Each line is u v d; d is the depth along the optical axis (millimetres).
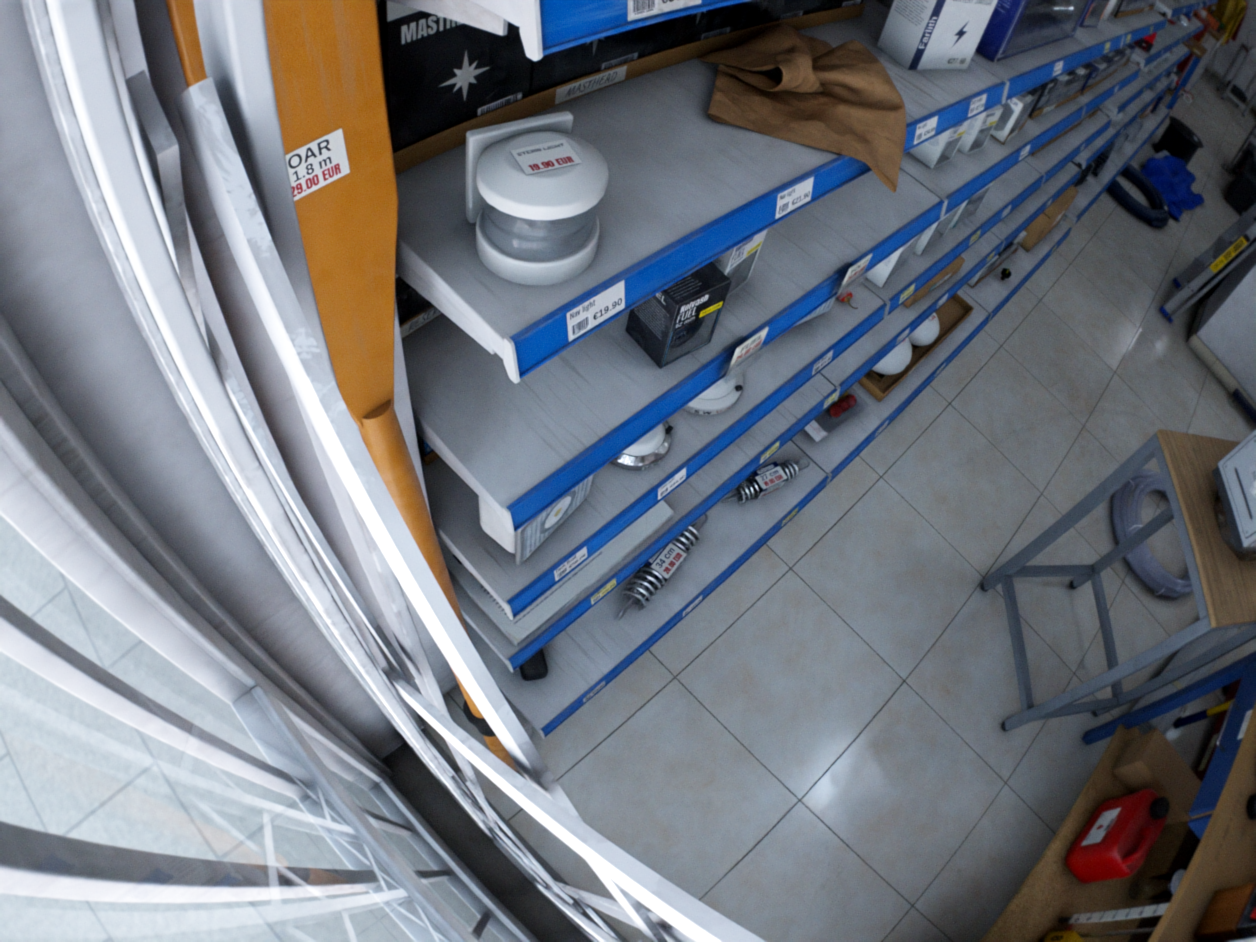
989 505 2275
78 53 51
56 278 336
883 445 2325
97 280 365
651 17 386
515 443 855
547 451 856
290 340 89
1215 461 1370
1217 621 1155
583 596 1402
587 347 936
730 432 1266
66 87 149
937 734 1879
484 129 555
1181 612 2184
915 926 1601
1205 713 1816
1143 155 3983
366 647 641
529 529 998
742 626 1969
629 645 1646
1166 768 1537
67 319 363
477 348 913
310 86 383
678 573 1746
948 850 1714
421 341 907
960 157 1318
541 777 155
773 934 1571
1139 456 1449
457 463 843
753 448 1614
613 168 694
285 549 153
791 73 740
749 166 727
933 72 937
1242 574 1224
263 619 814
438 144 663
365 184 466
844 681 1927
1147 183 3596
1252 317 2565
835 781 1788
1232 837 936
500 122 700
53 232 314
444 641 132
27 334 341
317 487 776
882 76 801
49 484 324
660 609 1697
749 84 793
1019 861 1707
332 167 436
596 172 553
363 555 202
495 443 852
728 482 1562
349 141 433
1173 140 3903
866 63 807
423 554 793
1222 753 1125
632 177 690
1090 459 2452
